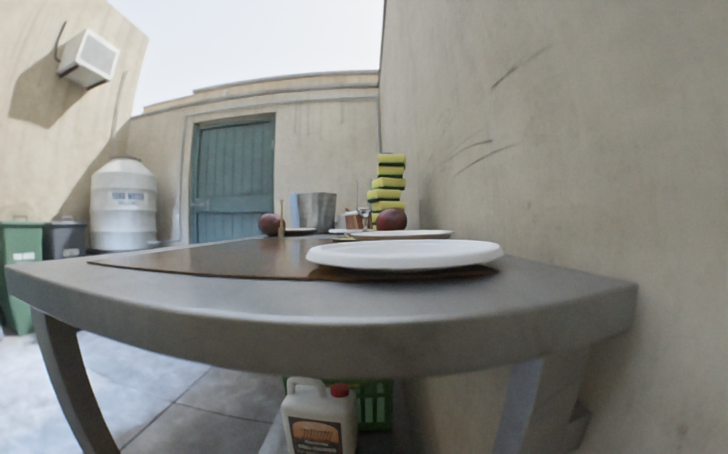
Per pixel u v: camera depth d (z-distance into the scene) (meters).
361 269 0.225
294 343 0.119
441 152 0.657
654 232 0.113
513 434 0.146
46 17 1.231
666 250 0.102
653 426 0.074
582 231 0.192
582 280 0.146
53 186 1.906
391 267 0.187
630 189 0.135
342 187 3.082
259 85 4.820
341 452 0.604
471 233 0.474
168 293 0.146
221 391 1.271
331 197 1.127
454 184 0.568
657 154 0.108
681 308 0.084
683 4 0.051
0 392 0.395
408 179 1.210
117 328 0.121
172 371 1.376
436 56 0.620
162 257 0.289
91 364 1.145
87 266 0.197
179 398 1.115
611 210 0.156
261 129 3.214
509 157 0.325
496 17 0.295
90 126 2.411
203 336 0.120
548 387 0.134
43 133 1.680
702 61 0.055
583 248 0.190
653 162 0.112
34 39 1.192
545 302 0.118
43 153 1.719
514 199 0.318
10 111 1.161
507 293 0.144
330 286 0.186
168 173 3.142
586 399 0.151
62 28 1.527
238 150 3.221
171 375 1.326
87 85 2.178
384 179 0.776
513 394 0.161
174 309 0.121
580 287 0.132
